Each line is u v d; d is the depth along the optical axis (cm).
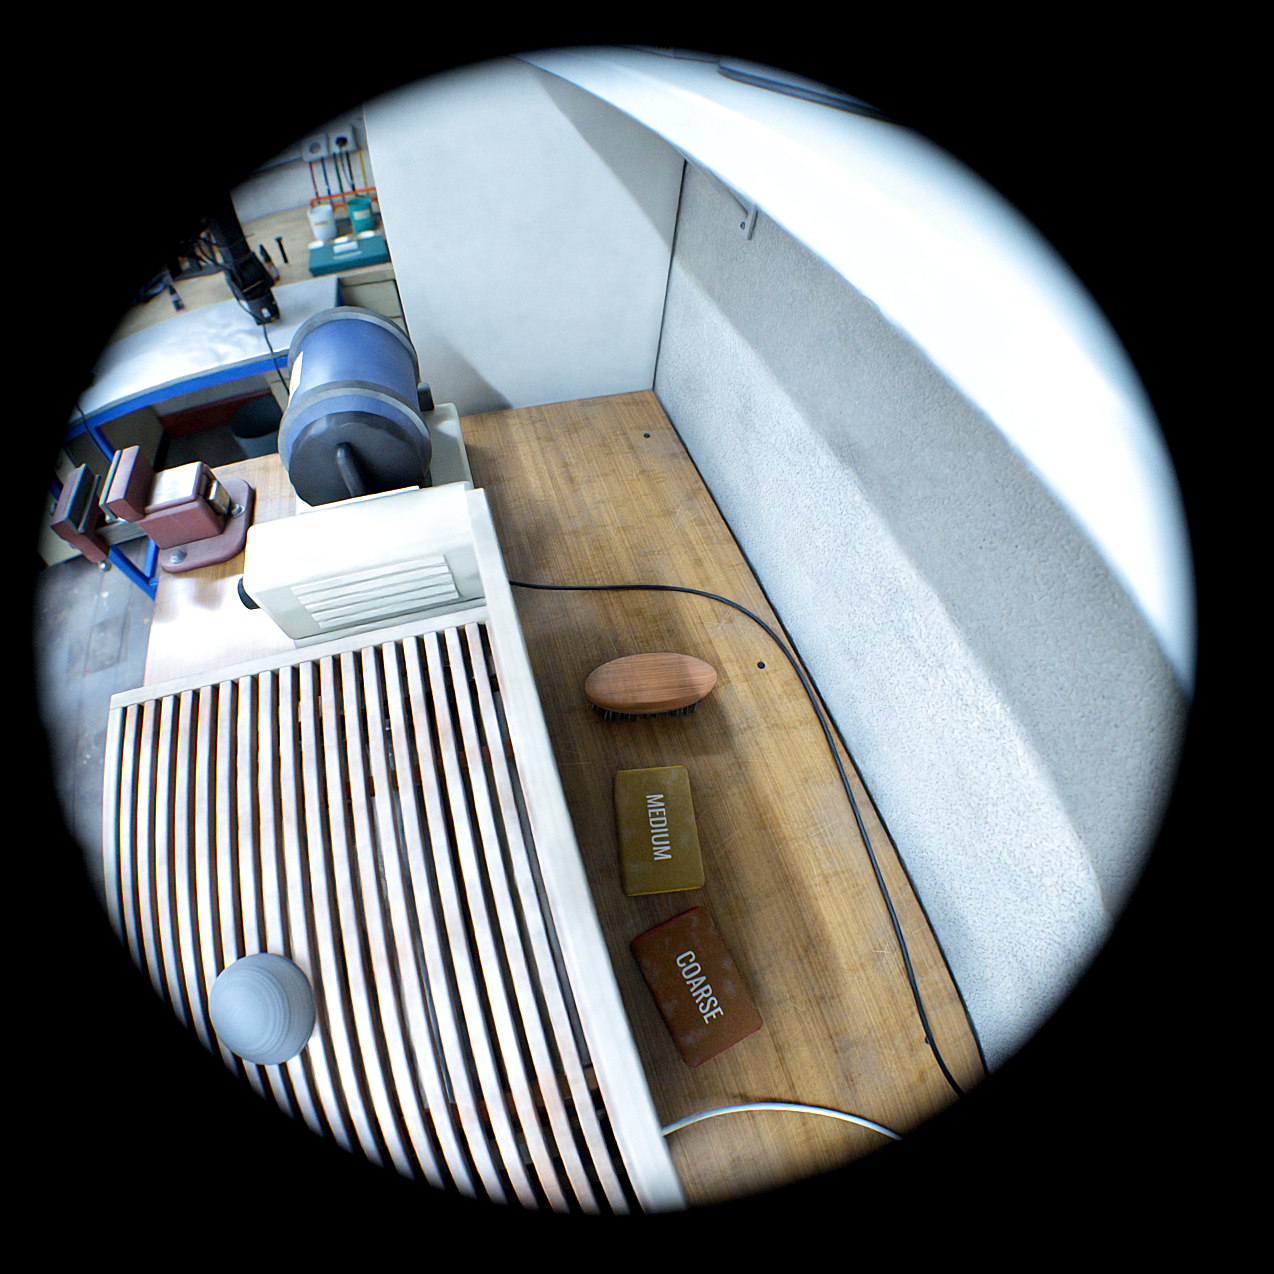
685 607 55.1
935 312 8.8
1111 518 6.7
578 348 69.2
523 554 57.2
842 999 37.5
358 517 39.4
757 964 38.7
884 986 38.0
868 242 9.7
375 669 35.5
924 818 42.6
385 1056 31.9
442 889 28.8
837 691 51.7
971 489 31.4
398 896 28.4
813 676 55.4
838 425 42.2
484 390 70.3
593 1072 25.5
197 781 30.5
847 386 39.9
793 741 48.3
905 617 40.2
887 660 43.4
